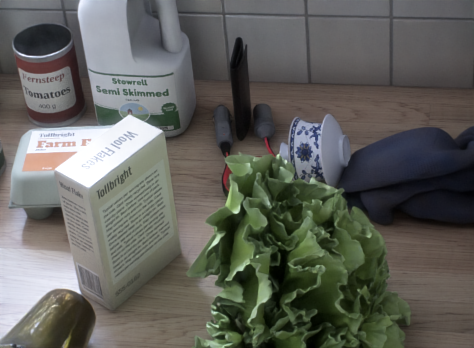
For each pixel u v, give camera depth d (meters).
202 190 1.481
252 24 1.578
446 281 1.337
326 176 1.414
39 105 1.576
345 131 1.545
